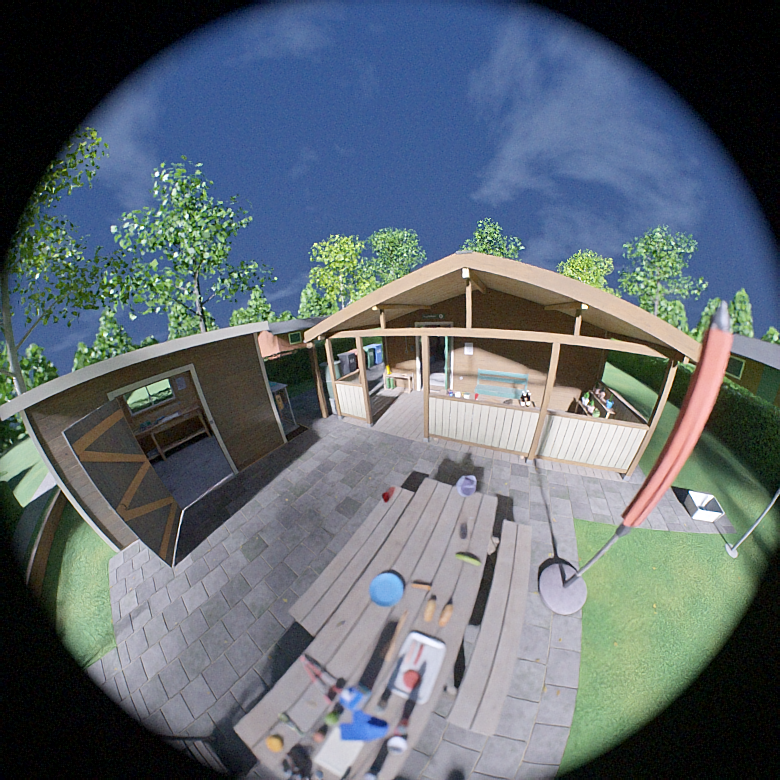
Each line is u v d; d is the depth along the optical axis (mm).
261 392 3357
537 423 2600
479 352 4876
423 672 551
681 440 479
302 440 4039
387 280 9804
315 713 340
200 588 1218
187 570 1347
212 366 2527
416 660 603
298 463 3347
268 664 779
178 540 1656
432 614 828
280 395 4468
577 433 2318
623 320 1567
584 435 2266
